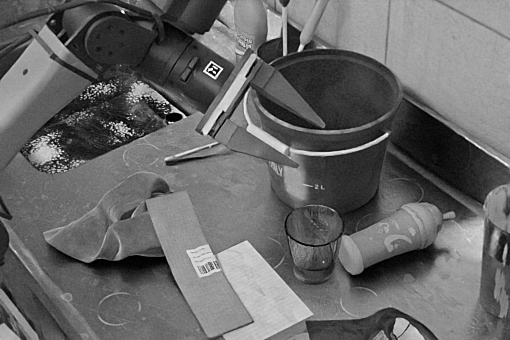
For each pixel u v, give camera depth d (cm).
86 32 87.1
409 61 147.7
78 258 137.6
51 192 150.4
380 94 145.6
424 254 137.2
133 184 141.5
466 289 131.6
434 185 149.1
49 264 137.7
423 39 142.7
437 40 140.2
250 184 150.5
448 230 141.0
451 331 125.8
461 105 141.9
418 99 149.9
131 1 197.8
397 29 146.9
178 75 93.8
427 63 144.3
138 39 89.8
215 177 152.1
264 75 93.3
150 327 127.8
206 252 136.6
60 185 151.7
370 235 132.4
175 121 178.7
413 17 142.5
